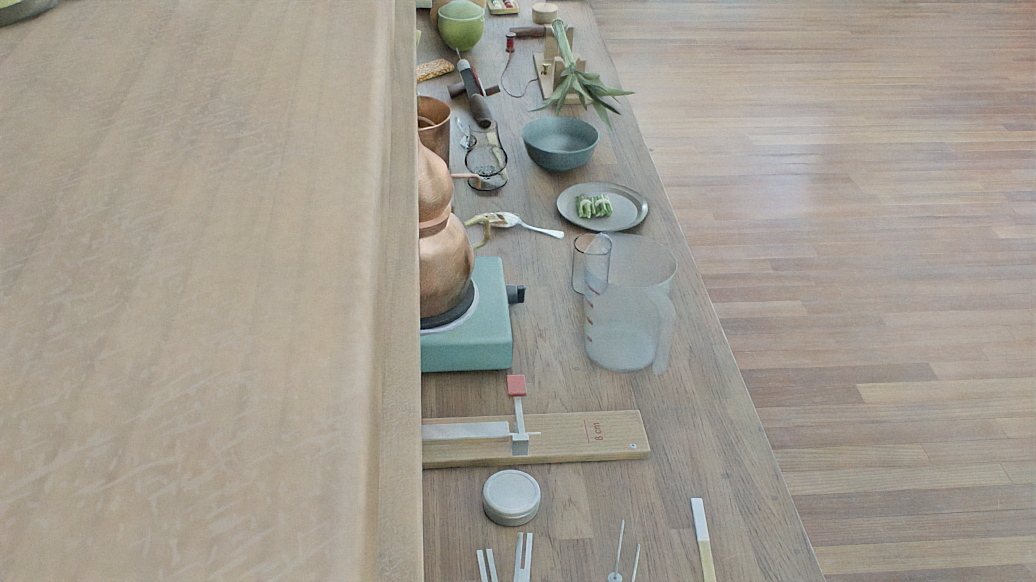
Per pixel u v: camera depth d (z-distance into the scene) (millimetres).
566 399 1223
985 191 3470
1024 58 4463
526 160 1716
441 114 1385
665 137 3732
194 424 112
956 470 2370
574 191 1614
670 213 1588
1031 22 4836
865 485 2322
